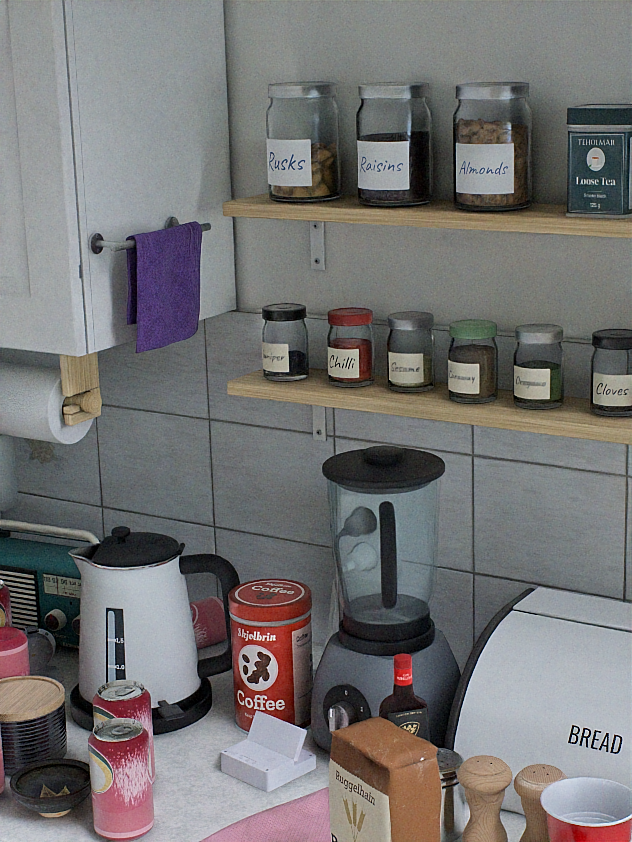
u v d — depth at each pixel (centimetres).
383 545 175.9
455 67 192.2
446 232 198.0
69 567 219.1
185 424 226.4
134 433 231.9
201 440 225.6
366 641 185.6
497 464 201.0
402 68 196.0
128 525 236.7
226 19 207.8
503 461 200.5
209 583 231.0
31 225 189.0
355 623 186.5
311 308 211.3
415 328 194.7
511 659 180.2
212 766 189.0
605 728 170.9
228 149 211.2
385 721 156.6
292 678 194.4
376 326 205.7
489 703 178.0
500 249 194.7
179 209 203.6
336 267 207.8
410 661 173.9
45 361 237.8
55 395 200.5
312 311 211.4
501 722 176.5
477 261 196.7
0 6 184.0
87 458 237.9
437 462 184.9
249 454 221.6
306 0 200.8
